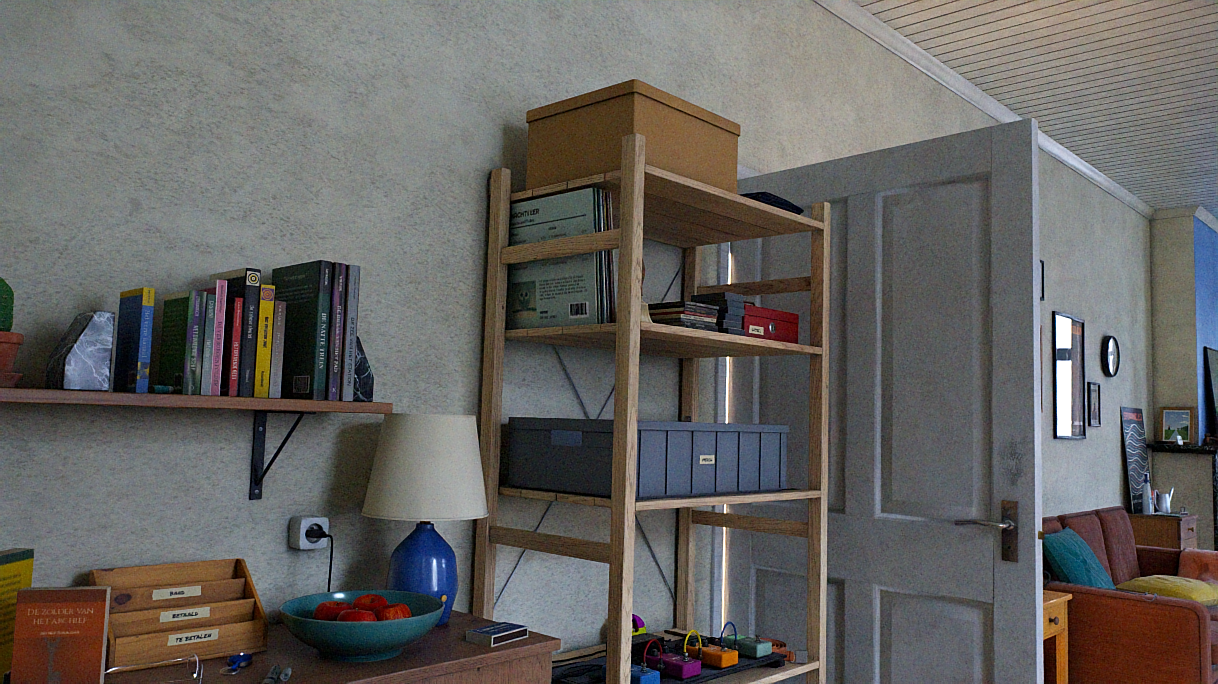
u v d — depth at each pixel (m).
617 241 1.993
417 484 1.825
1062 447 5.297
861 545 2.603
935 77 4.226
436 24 2.220
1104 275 6.000
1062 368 5.321
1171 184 6.086
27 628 1.252
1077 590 3.937
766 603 2.826
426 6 2.200
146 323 1.531
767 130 3.231
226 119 1.839
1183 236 6.699
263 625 1.655
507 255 2.246
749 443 2.278
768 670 2.308
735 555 2.921
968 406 2.415
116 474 1.668
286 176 1.927
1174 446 6.419
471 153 2.282
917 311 2.541
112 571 1.616
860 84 3.730
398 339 2.109
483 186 2.305
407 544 1.892
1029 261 2.326
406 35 2.156
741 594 2.892
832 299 2.743
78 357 1.468
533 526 2.382
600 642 2.542
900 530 2.521
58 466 1.602
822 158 3.493
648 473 2.004
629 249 1.956
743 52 3.144
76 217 1.637
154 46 1.744
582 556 1.987
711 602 2.897
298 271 1.780
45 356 1.594
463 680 1.656
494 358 2.237
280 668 1.504
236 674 1.503
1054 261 5.318
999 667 2.298
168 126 1.757
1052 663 3.959
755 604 2.864
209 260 1.804
